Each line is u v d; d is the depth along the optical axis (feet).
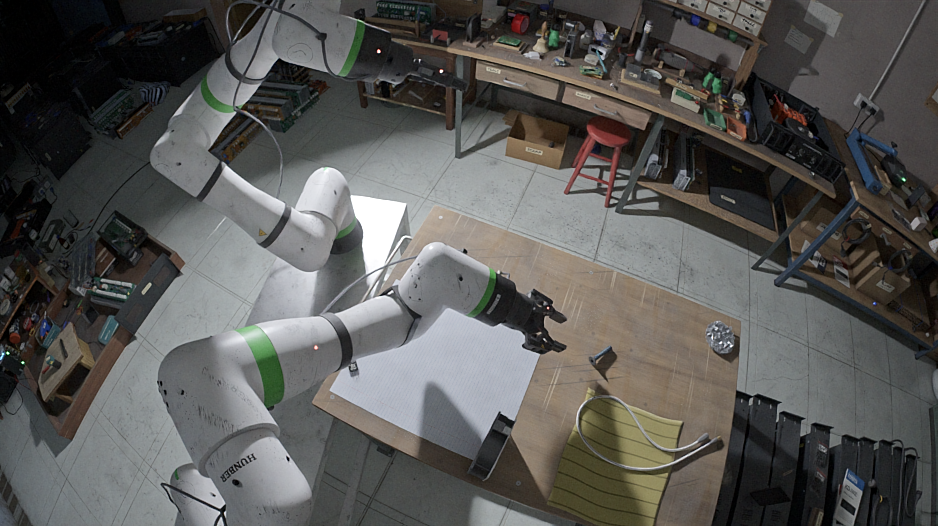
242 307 6.039
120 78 11.418
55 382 4.146
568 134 8.690
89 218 7.134
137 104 9.962
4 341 4.447
